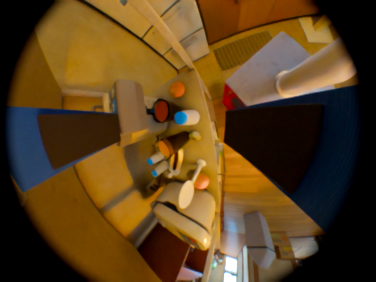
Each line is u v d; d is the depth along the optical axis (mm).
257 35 463
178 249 173
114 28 247
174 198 259
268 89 193
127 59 378
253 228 553
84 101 188
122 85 113
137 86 141
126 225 194
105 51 240
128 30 347
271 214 606
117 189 243
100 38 195
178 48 158
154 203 274
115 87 107
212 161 278
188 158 335
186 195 161
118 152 302
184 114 190
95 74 219
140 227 240
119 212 203
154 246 184
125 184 284
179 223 153
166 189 329
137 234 206
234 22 416
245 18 343
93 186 165
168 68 891
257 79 208
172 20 354
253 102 235
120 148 316
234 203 997
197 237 116
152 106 244
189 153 327
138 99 141
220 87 902
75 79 146
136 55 445
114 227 151
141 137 224
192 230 132
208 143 276
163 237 238
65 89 108
